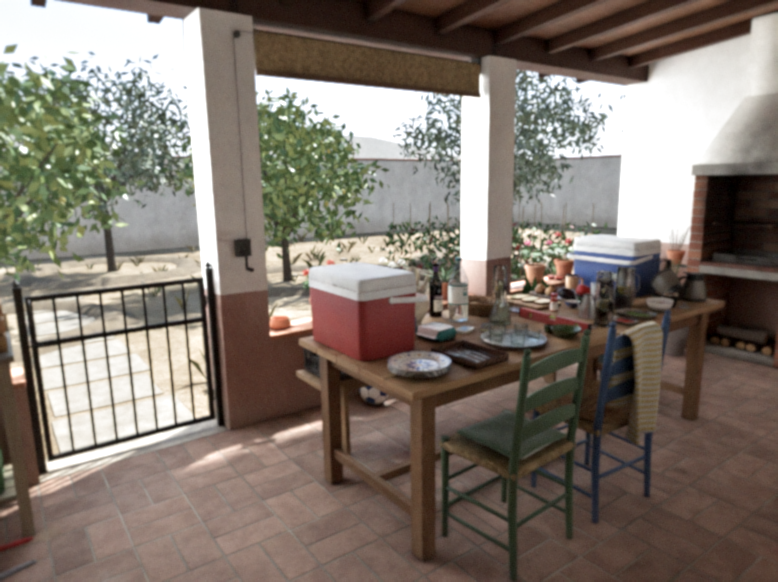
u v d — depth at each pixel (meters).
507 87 4.378
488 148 4.353
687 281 3.362
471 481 2.798
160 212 12.921
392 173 16.591
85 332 5.569
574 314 3.085
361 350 2.321
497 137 4.393
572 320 2.747
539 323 2.901
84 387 4.202
